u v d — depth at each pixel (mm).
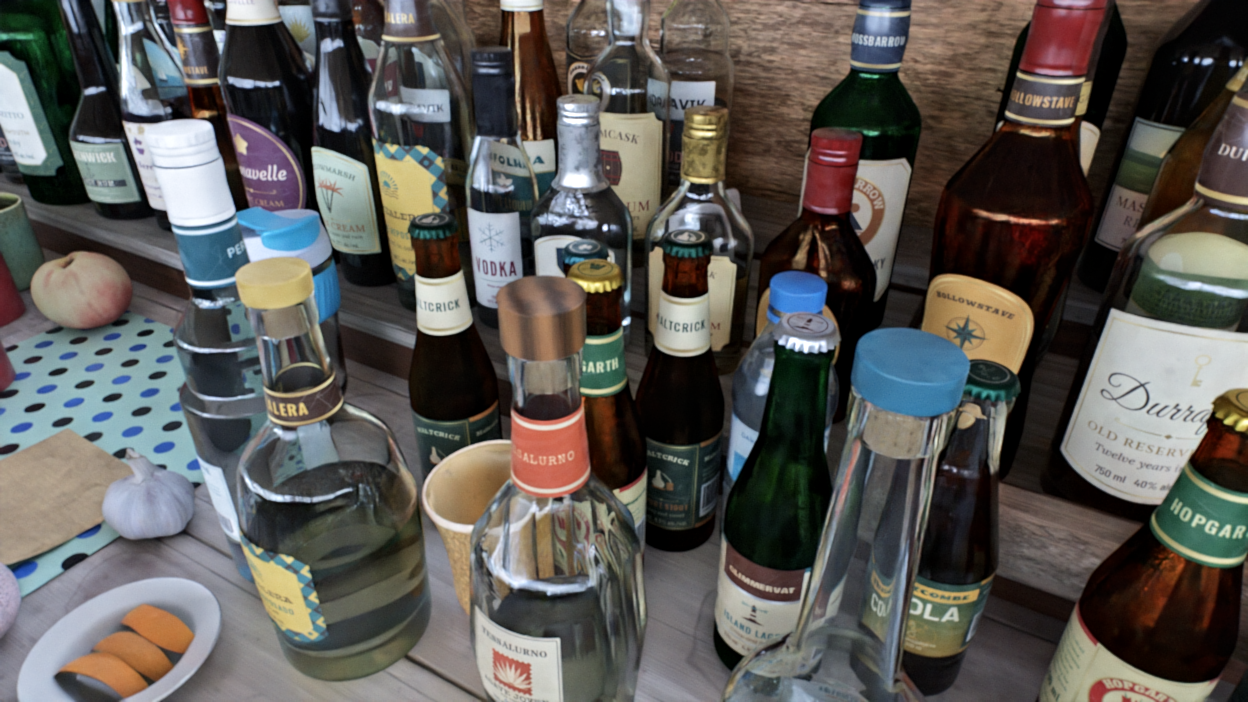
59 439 661
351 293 765
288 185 752
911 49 736
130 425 682
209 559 550
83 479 619
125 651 458
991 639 495
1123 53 659
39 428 678
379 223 736
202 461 481
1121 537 437
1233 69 541
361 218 726
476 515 514
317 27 668
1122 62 661
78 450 650
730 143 868
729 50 823
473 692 463
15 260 880
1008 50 697
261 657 481
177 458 643
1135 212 608
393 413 702
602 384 443
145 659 457
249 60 699
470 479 503
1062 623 506
